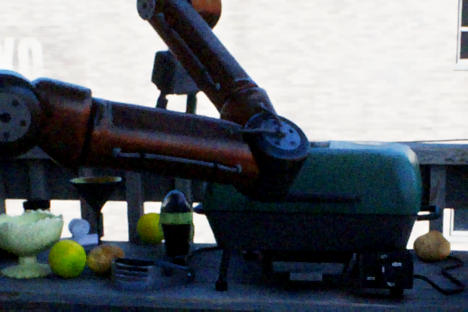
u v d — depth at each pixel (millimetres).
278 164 1270
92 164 1187
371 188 1607
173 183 2209
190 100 1607
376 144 1727
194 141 1224
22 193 2266
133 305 1663
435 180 2089
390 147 1683
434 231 1961
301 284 1749
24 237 1752
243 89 1347
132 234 2217
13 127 1113
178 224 1951
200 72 1375
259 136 1270
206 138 1235
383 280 1592
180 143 1214
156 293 1679
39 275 1804
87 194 1954
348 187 1612
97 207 1984
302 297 1653
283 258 1798
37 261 1947
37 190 2220
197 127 1240
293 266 1678
